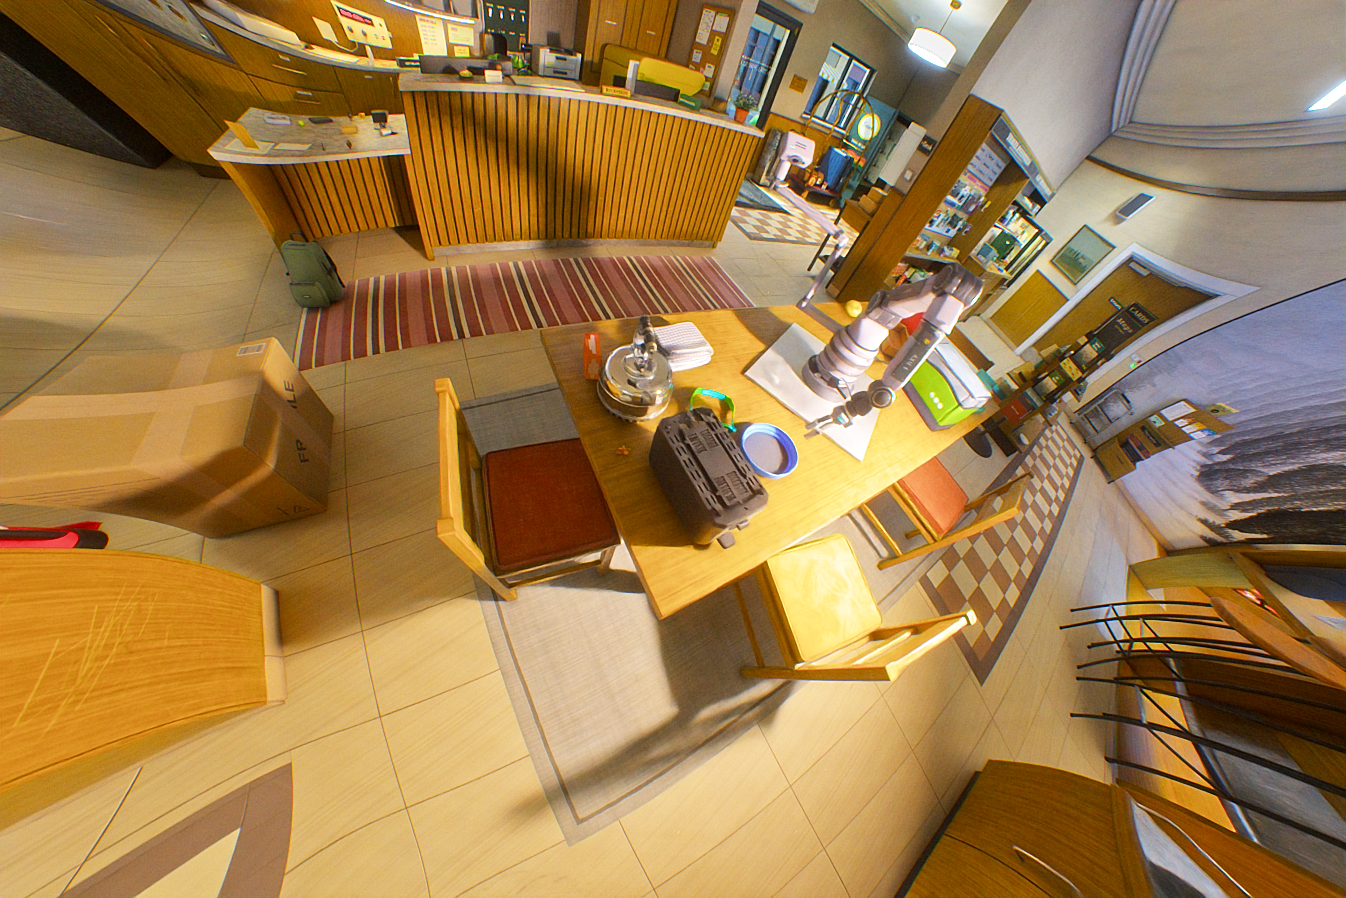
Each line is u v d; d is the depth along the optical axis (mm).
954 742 1373
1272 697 1587
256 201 1304
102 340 1237
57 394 714
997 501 2469
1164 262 2820
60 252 1419
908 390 1406
